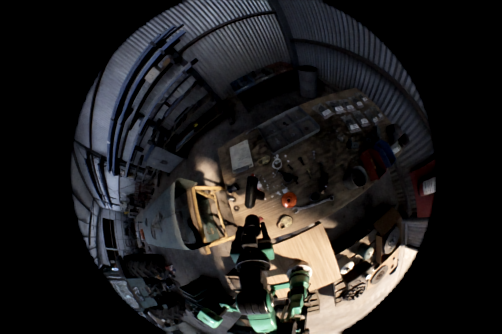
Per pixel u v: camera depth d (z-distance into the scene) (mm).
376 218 582
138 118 1155
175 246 575
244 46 1015
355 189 368
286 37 807
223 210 1592
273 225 493
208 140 2256
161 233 667
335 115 504
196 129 1913
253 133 706
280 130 594
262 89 1897
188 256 1610
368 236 500
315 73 1013
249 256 123
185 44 580
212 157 2024
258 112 1907
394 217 312
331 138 488
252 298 57
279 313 448
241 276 94
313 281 312
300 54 1131
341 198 393
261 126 674
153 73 560
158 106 1404
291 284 258
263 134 667
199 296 710
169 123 1934
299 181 507
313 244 411
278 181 550
